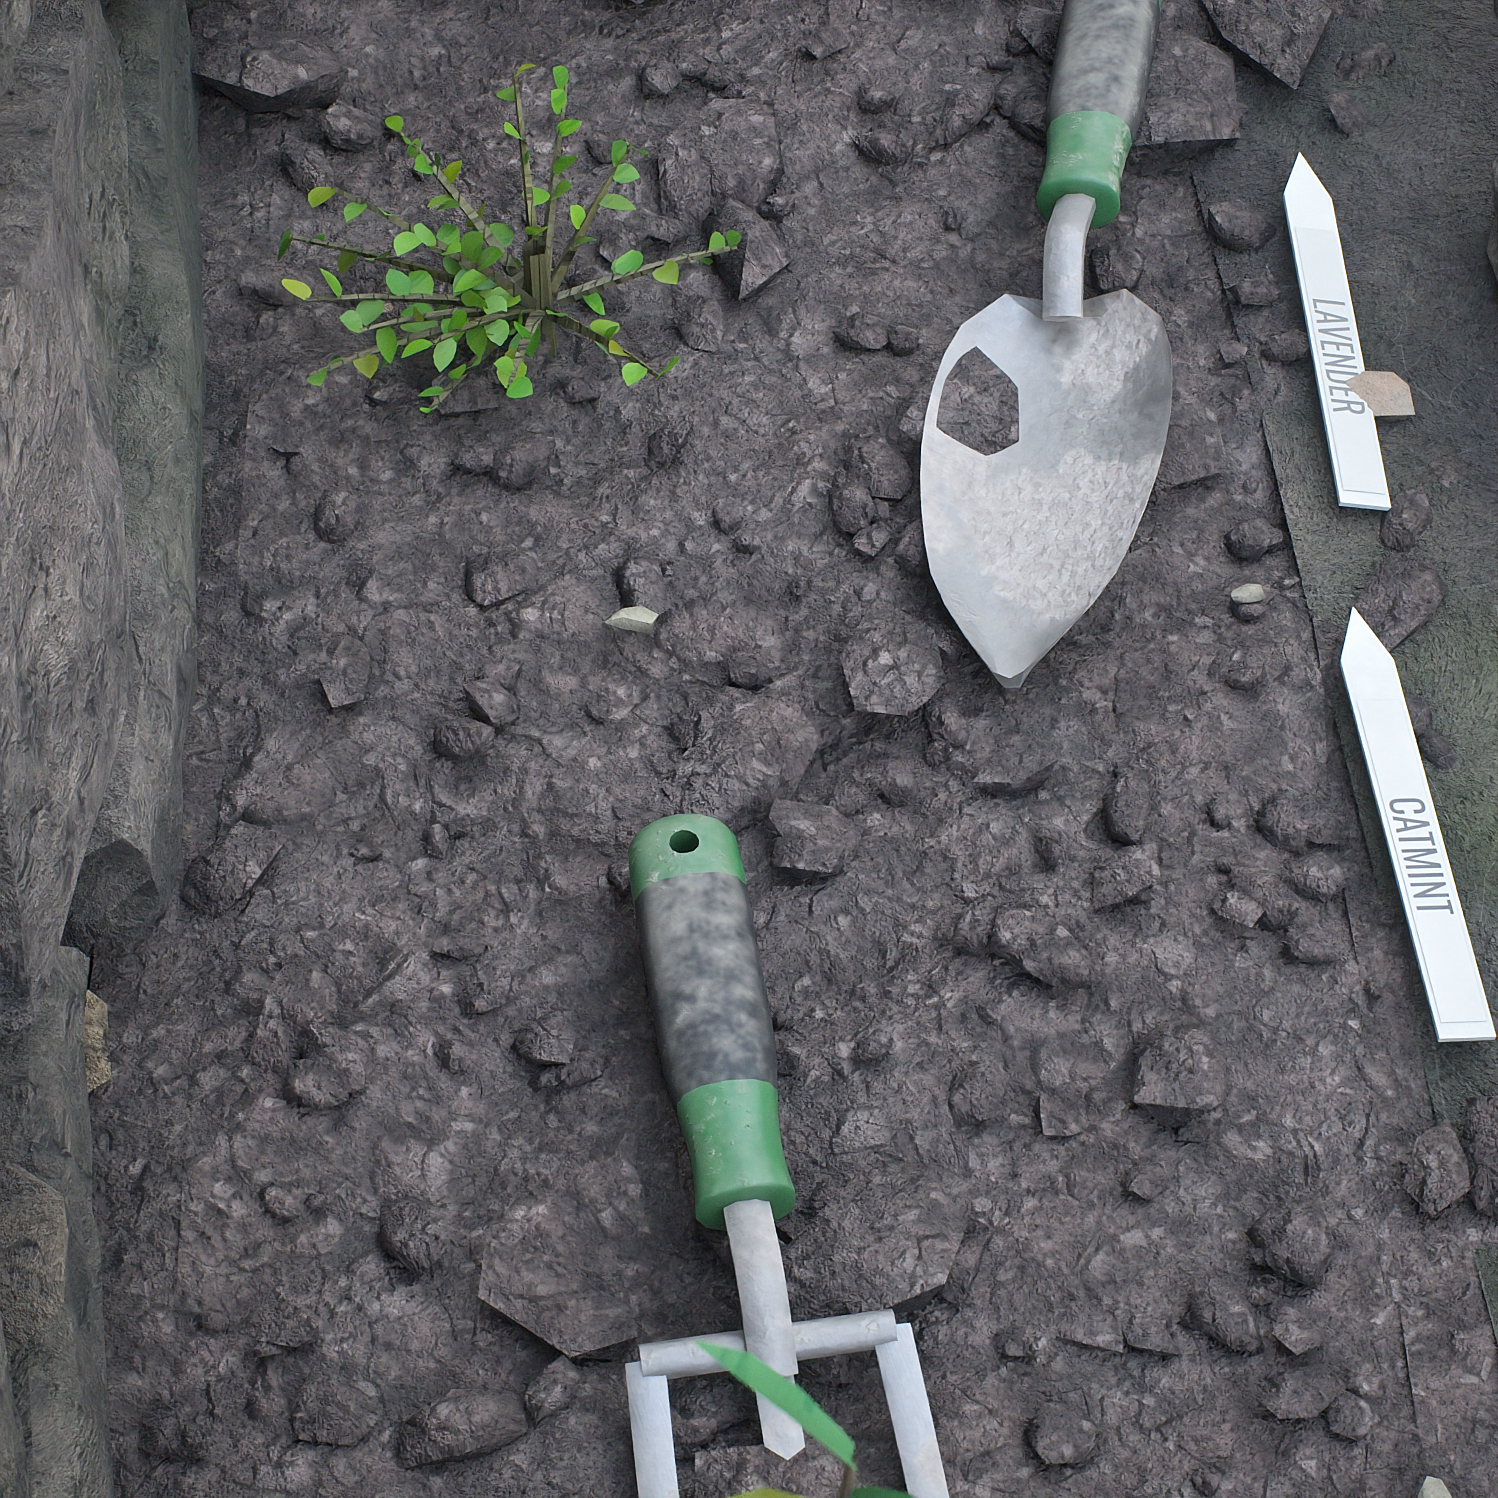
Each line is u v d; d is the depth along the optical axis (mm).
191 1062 1047
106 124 1097
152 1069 1045
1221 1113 1047
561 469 1188
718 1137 999
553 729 1123
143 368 1108
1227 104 1270
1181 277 1242
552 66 1285
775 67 1296
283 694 1124
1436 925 1072
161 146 1160
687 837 1060
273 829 1096
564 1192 1028
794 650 1147
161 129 1164
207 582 1144
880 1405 993
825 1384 998
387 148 1265
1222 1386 1001
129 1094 1040
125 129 1123
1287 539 1177
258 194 1248
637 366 1154
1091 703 1130
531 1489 971
